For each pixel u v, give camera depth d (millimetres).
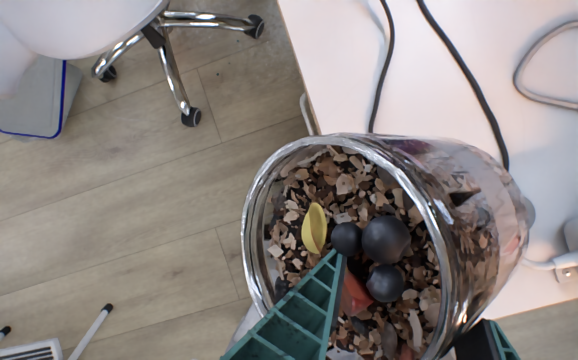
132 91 1143
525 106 311
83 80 1160
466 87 315
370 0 320
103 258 1194
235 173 1122
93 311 1212
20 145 1202
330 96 329
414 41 318
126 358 1210
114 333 1209
